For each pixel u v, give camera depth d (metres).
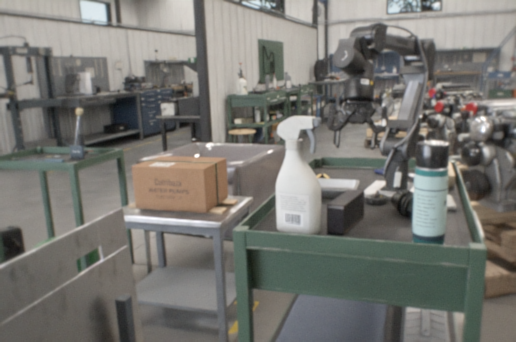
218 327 2.138
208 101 5.534
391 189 1.369
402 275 0.962
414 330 1.249
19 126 6.274
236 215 2.215
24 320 1.262
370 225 1.126
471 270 0.888
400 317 1.400
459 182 1.412
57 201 4.727
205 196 2.087
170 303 2.200
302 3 15.381
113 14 15.909
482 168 2.870
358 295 1.002
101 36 8.510
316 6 11.024
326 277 1.015
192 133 6.656
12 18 6.669
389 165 1.362
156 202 2.171
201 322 2.371
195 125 6.713
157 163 2.211
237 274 1.047
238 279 1.049
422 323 1.268
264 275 1.061
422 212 0.962
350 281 1.000
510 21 13.698
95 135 8.084
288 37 8.792
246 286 1.047
